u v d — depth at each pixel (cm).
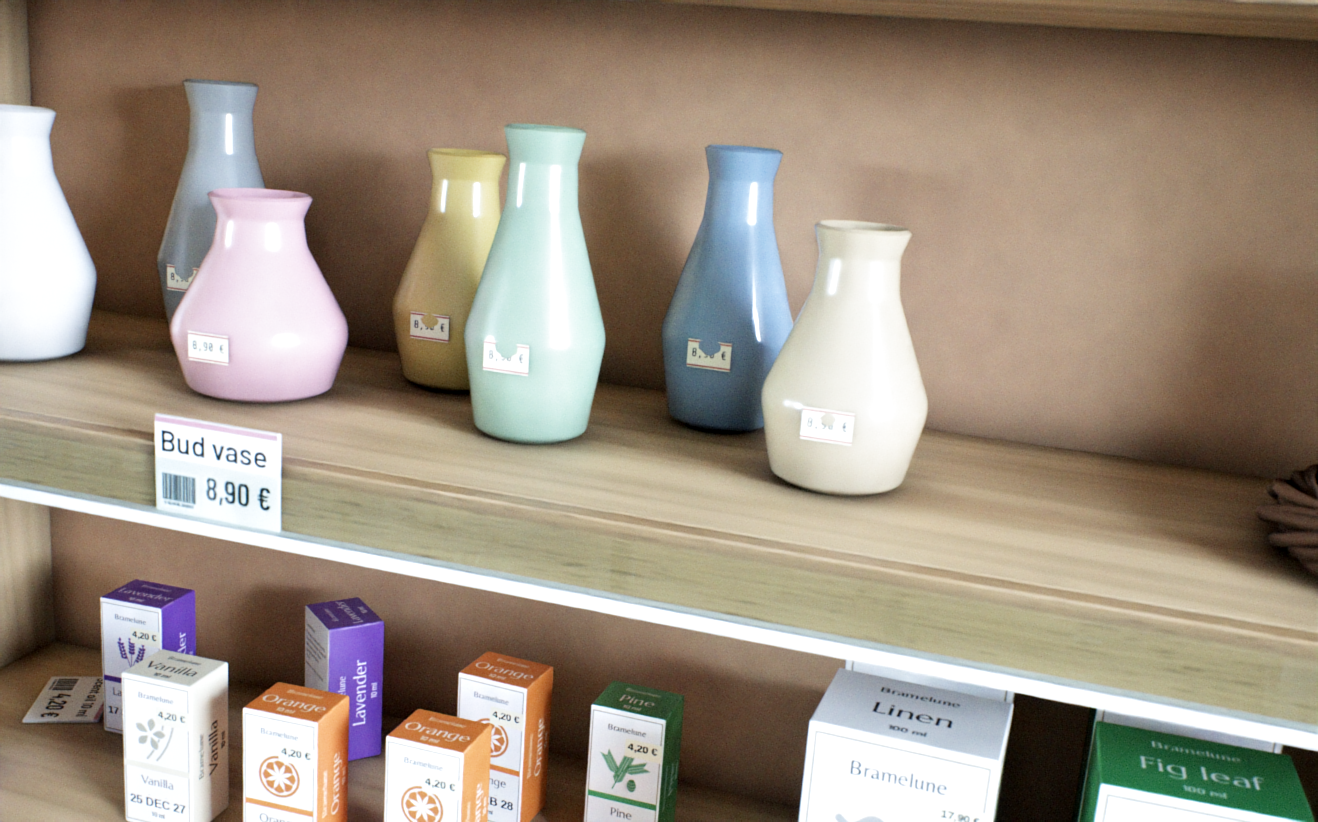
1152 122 66.2
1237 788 56.1
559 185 61.5
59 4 83.2
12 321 70.2
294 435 62.4
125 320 84.6
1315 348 66.2
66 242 71.5
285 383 66.5
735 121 72.3
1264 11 47.9
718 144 72.8
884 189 70.7
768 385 59.8
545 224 61.4
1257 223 65.7
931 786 58.0
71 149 85.3
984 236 69.7
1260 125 64.8
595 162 75.1
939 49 68.4
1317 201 64.8
